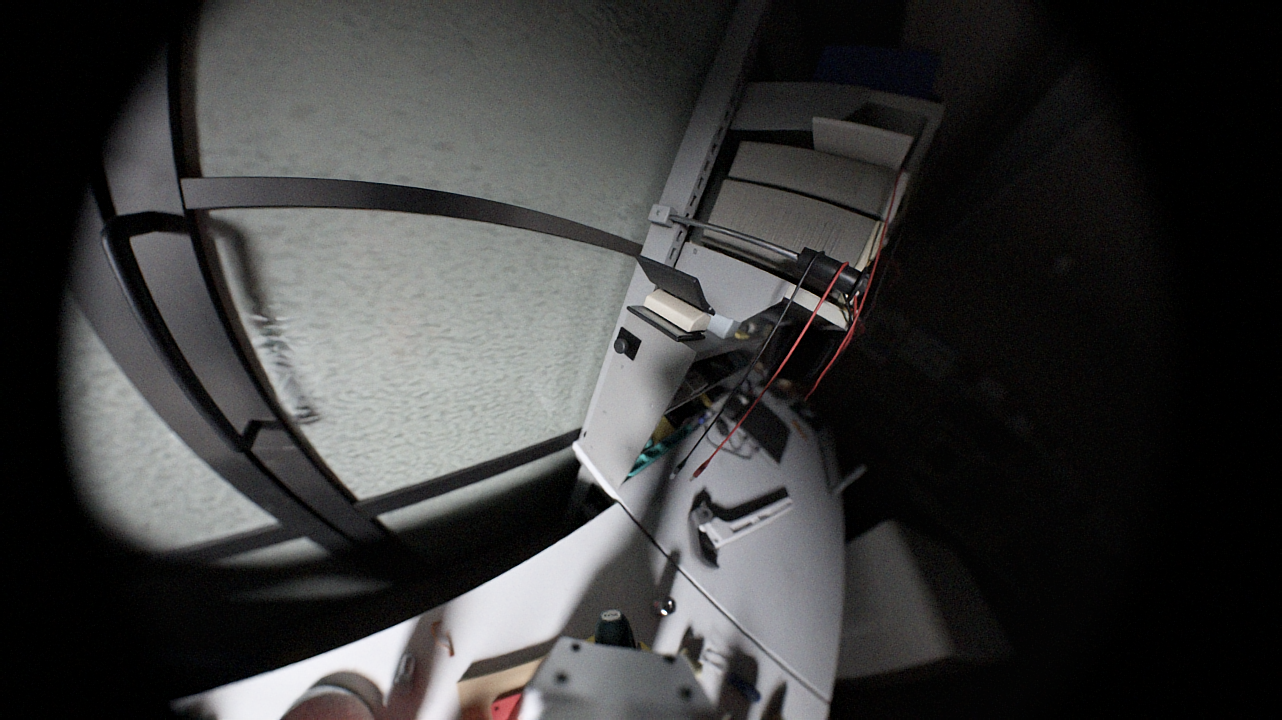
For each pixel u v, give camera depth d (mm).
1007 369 553
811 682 158
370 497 268
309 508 177
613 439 452
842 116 153
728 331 418
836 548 432
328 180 87
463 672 127
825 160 205
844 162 188
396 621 350
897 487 1166
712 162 291
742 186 291
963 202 329
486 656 154
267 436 111
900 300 1109
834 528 497
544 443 559
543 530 874
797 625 257
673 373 329
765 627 257
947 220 445
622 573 318
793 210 250
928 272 918
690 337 325
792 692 150
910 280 1028
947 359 893
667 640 232
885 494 1236
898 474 972
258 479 103
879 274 1190
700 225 290
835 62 129
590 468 515
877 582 305
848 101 140
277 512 127
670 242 350
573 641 78
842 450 1532
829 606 288
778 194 258
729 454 689
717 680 179
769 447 742
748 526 447
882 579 300
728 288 330
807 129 190
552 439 579
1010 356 532
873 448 1159
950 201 369
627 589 296
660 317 353
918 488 762
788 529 474
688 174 301
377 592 371
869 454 1074
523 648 179
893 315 1164
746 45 169
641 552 361
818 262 191
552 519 935
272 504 121
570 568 302
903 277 1062
